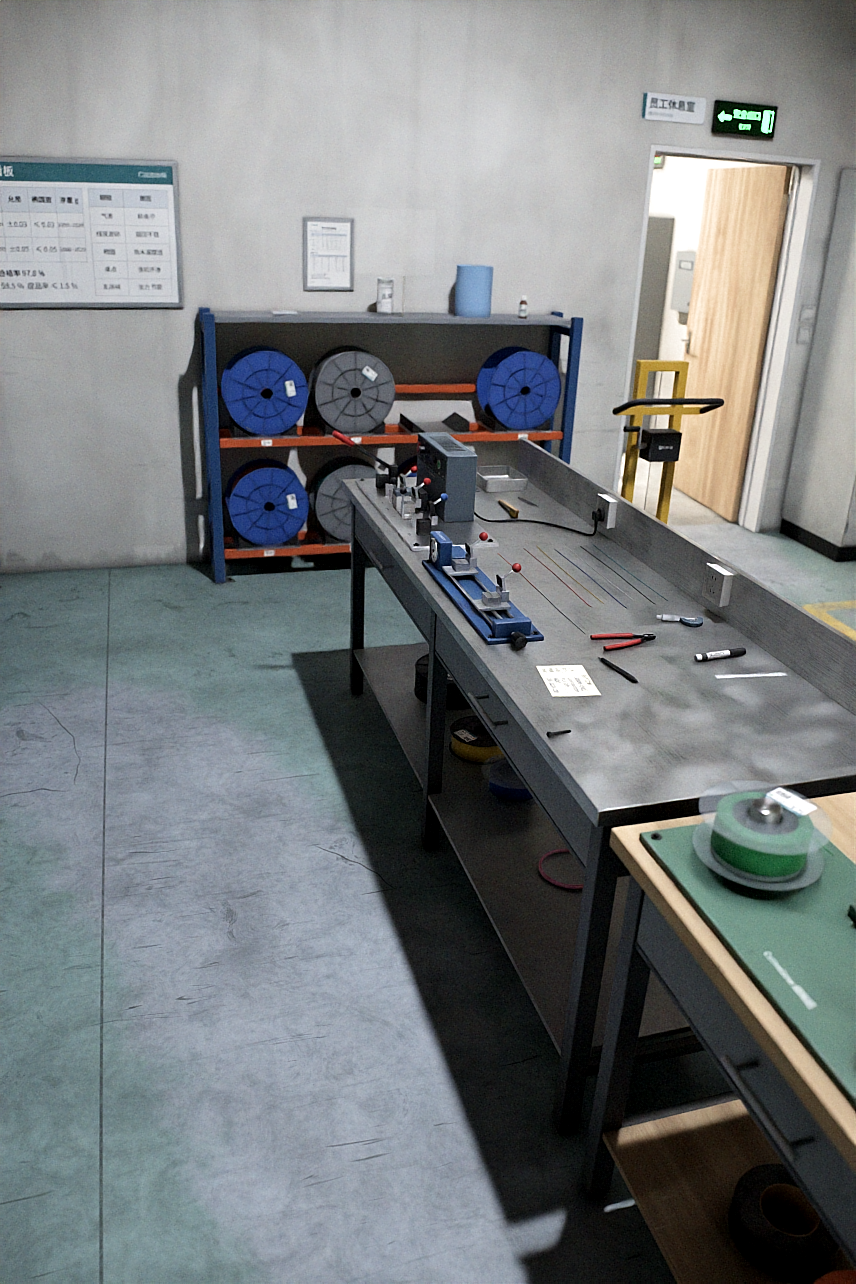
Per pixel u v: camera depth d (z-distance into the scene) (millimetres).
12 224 4330
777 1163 1783
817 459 5725
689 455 6795
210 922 2634
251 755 3436
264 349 4785
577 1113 2038
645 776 1783
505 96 4700
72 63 4155
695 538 5959
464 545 2921
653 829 1630
